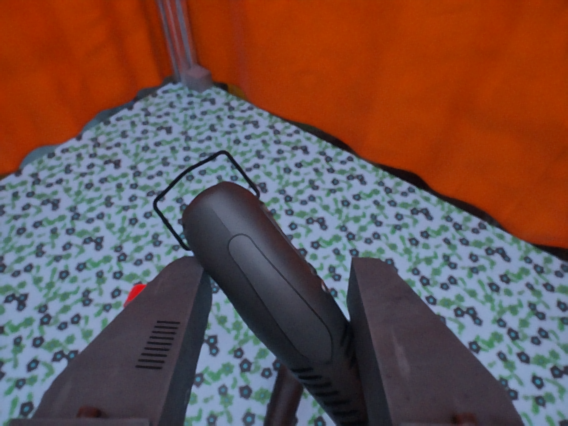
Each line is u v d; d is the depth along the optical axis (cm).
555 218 46.9
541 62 38.4
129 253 50.1
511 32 38.0
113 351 11.1
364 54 51.3
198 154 62.5
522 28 37.1
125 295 46.2
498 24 38.9
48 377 40.0
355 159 61.8
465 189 54.4
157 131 66.3
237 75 72.6
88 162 61.2
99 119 190.7
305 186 57.9
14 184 58.1
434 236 52.0
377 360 10.8
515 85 41.1
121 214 54.3
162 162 61.2
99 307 45.2
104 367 10.6
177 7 64.9
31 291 46.5
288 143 64.3
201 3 64.6
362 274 14.1
